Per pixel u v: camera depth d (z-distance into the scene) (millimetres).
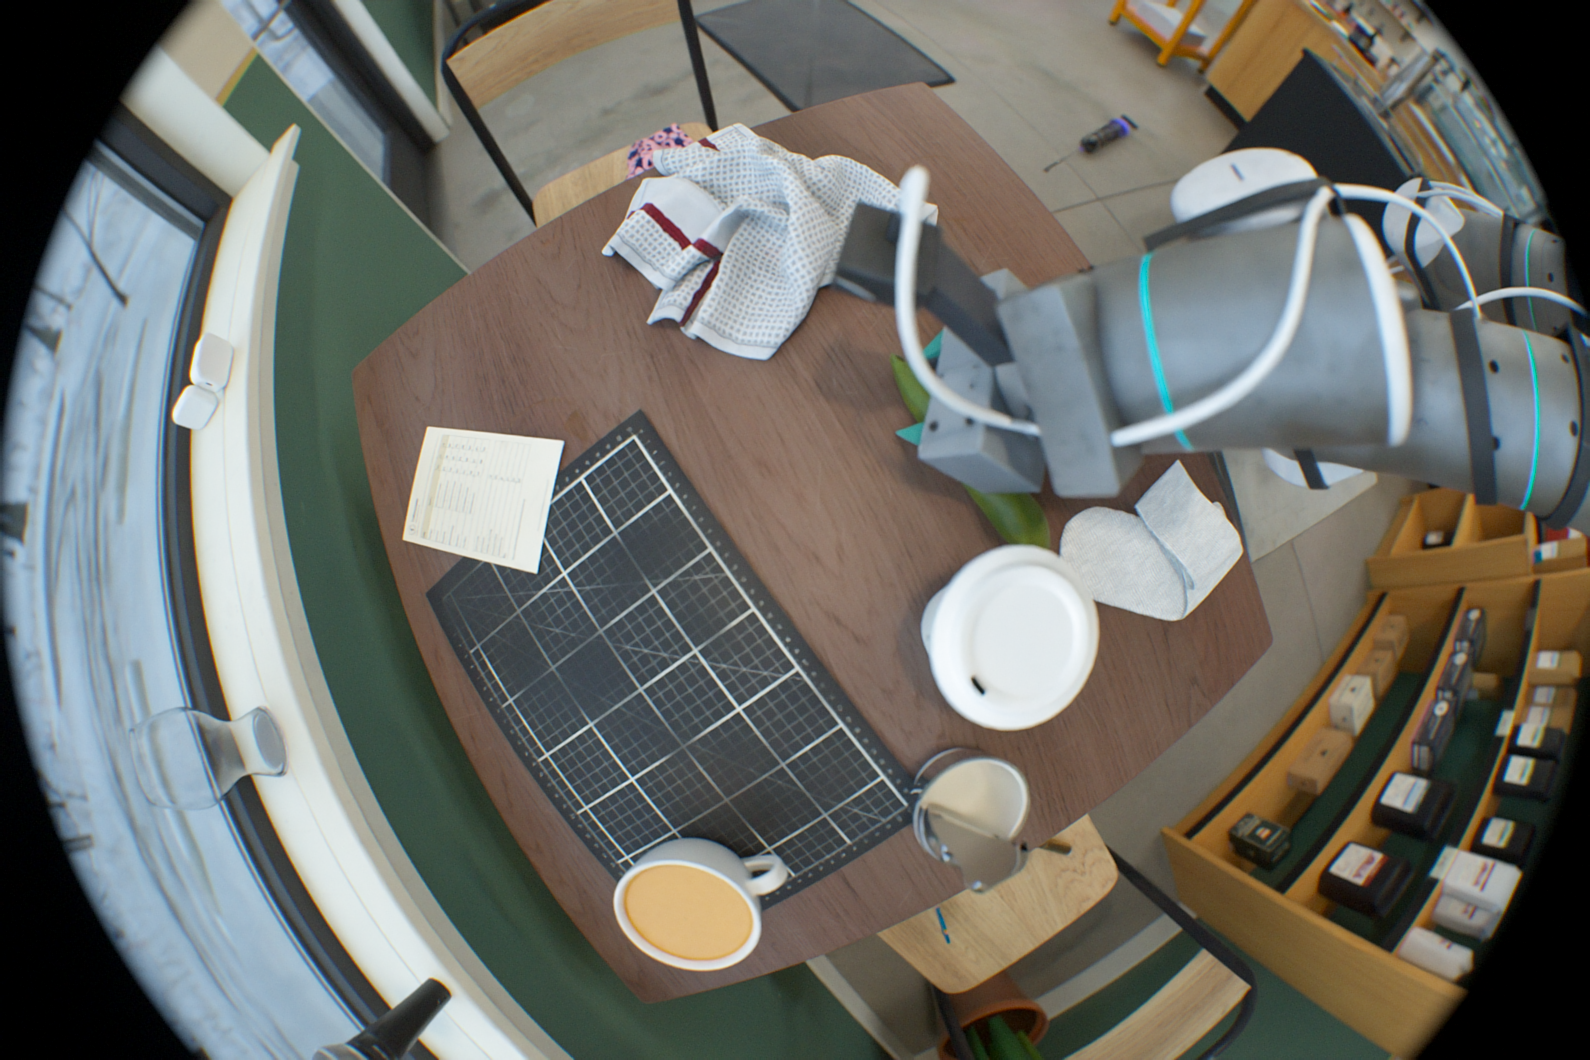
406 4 903
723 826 350
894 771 355
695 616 368
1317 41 542
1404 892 339
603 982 400
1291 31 623
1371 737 868
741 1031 529
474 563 371
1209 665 364
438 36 1328
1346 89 381
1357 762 852
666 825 350
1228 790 995
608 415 387
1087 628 251
